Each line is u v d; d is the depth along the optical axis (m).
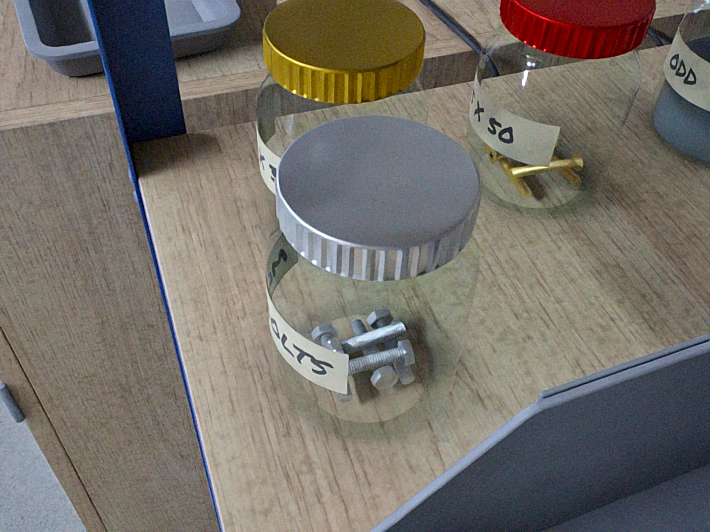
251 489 0.270
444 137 0.246
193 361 0.308
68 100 0.432
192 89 0.444
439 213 0.220
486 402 0.299
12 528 1.158
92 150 0.440
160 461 0.712
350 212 0.219
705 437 0.253
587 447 0.214
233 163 0.397
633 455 0.236
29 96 0.433
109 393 0.610
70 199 0.459
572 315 0.332
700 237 0.370
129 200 0.476
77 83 0.444
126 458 0.688
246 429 0.287
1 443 1.256
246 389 0.299
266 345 0.315
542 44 0.312
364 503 0.268
